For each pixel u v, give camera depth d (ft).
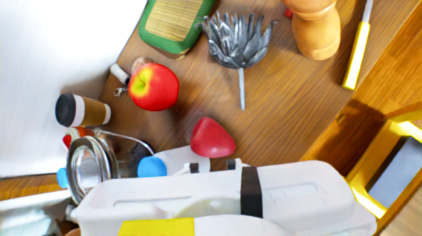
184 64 1.274
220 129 1.070
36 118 1.361
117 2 1.303
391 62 3.001
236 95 1.126
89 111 1.350
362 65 0.871
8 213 1.624
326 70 0.940
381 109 3.063
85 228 0.399
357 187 2.768
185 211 0.422
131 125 1.444
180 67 1.286
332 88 0.928
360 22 0.840
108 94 1.571
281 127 1.023
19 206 1.673
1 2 0.868
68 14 1.122
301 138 0.981
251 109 1.089
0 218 1.592
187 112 1.250
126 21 1.448
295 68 1.002
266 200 0.465
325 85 0.941
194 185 0.557
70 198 2.161
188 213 0.424
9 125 1.232
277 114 1.033
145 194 0.526
